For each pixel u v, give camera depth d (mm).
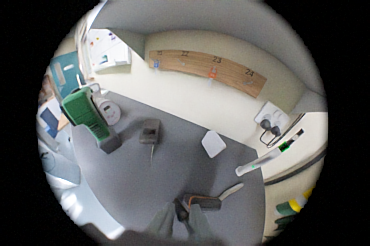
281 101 120
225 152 235
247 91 160
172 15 66
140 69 265
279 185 205
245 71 133
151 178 144
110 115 216
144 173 149
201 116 297
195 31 122
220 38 114
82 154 113
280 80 94
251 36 63
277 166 241
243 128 243
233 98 202
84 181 371
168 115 340
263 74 117
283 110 126
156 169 164
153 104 370
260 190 123
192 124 321
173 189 135
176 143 235
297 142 119
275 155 86
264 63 99
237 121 240
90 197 287
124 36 106
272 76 104
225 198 123
